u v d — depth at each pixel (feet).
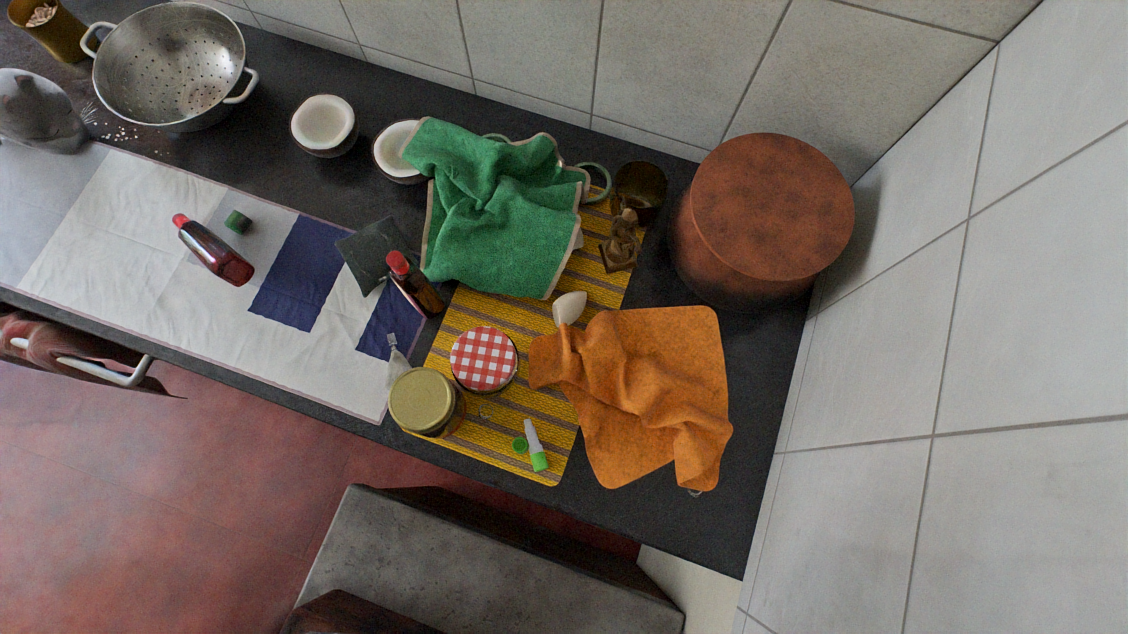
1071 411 1.090
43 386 5.476
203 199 2.910
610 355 2.549
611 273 2.770
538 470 2.484
